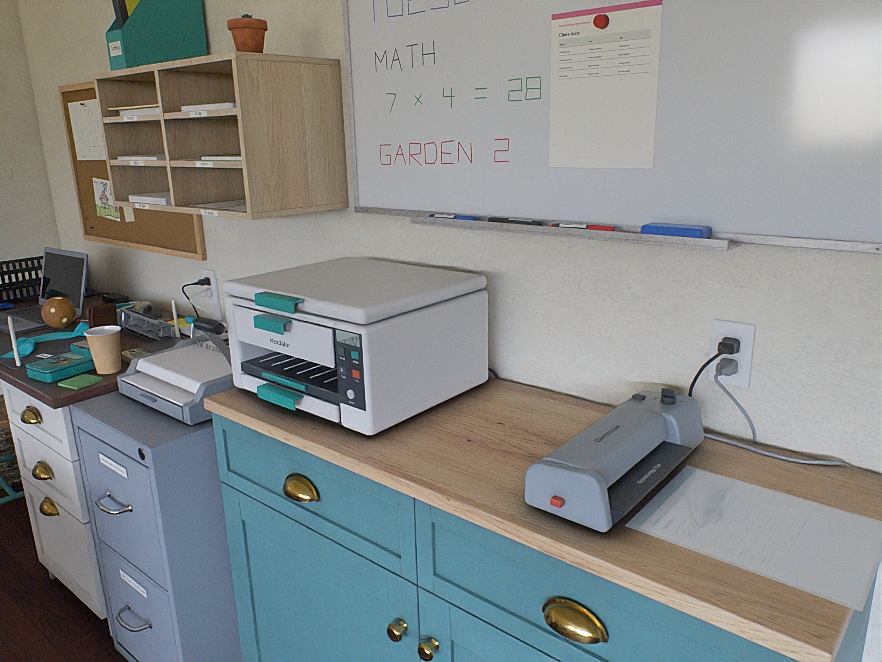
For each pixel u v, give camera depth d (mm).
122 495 1596
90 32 2450
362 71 1631
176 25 1921
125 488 1575
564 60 1292
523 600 1026
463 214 1525
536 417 1344
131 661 1820
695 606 819
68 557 1980
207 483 1558
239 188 1905
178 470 1495
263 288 1377
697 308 1246
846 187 1043
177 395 1590
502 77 1387
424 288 1337
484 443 1238
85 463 1707
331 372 1406
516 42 1349
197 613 1593
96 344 1805
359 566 1268
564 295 1422
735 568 872
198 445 1524
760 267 1160
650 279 1292
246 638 1638
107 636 1930
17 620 2004
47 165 2950
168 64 1640
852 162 1030
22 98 2850
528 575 1008
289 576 1457
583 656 964
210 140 1815
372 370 1225
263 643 1604
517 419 1337
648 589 856
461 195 1523
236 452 1484
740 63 1099
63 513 1894
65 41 2588
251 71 1504
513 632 1044
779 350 1170
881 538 925
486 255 1529
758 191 1124
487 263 1532
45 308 2230
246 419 1391
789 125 1073
